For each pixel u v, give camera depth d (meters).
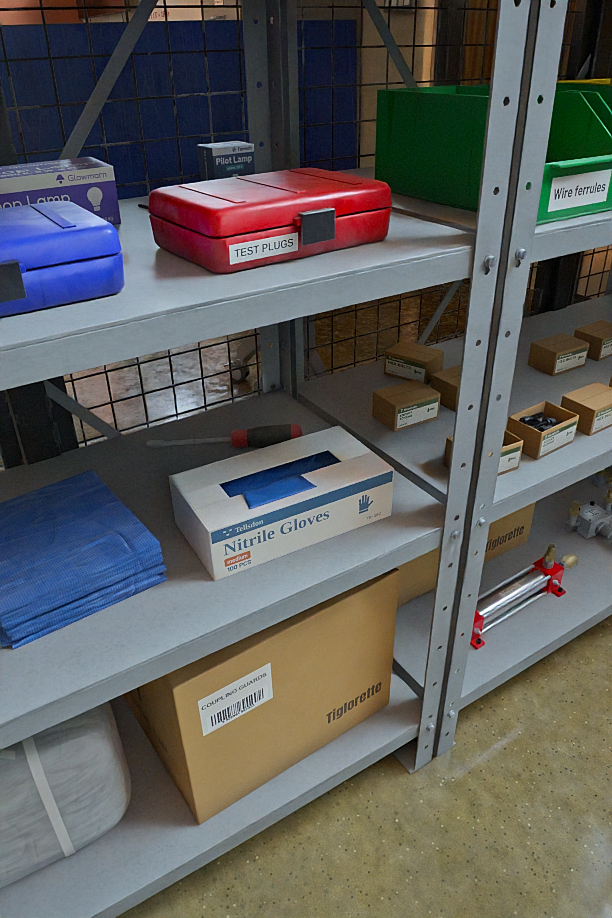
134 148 1.232
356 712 1.007
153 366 2.483
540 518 1.457
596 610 1.219
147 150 1.245
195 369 2.451
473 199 0.762
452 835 0.996
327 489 0.776
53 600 0.673
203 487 0.785
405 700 1.064
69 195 0.716
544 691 1.215
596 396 1.014
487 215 0.634
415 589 1.243
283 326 1.089
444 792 1.055
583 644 1.307
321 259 0.612
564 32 3.303
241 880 0.948
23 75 1.090
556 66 0.598
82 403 2.241
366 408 1.093
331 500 0.783
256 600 0.724
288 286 0.555
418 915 0.903
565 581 1.287
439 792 1.056
